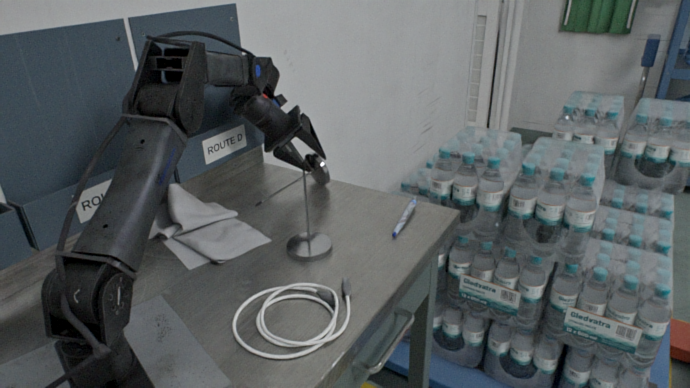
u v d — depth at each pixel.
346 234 0.860
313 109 1.327
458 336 1.457
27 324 0.668
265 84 0.917
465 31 2.245
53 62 0.713
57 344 0.601
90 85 0.769
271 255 0.806
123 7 0.792
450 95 2.266
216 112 1.015
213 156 0.973
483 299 1.315
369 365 0.708
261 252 0.815
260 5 1.062
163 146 0.596
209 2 0.940
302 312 0.676
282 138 0.958
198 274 0.763
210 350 0.615
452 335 1.452
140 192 0.568
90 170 0.559
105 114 0.802
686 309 1.903
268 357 0.598
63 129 0.748
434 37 1.944
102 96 0.790
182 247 0.833
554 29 3.196
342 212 0.934
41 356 0.596
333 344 0.619
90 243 0.529
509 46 3.204
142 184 0.574
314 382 0.565
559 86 3.322
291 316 0.669
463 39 2.246
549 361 1.302
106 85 0.792
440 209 0.934
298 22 1.187
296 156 1.015
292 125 0.950
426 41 1.884
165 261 0.799
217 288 0.730
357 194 1.002
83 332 0.497
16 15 0.662
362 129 1.596
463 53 2.291
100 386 0.531
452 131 2.412
